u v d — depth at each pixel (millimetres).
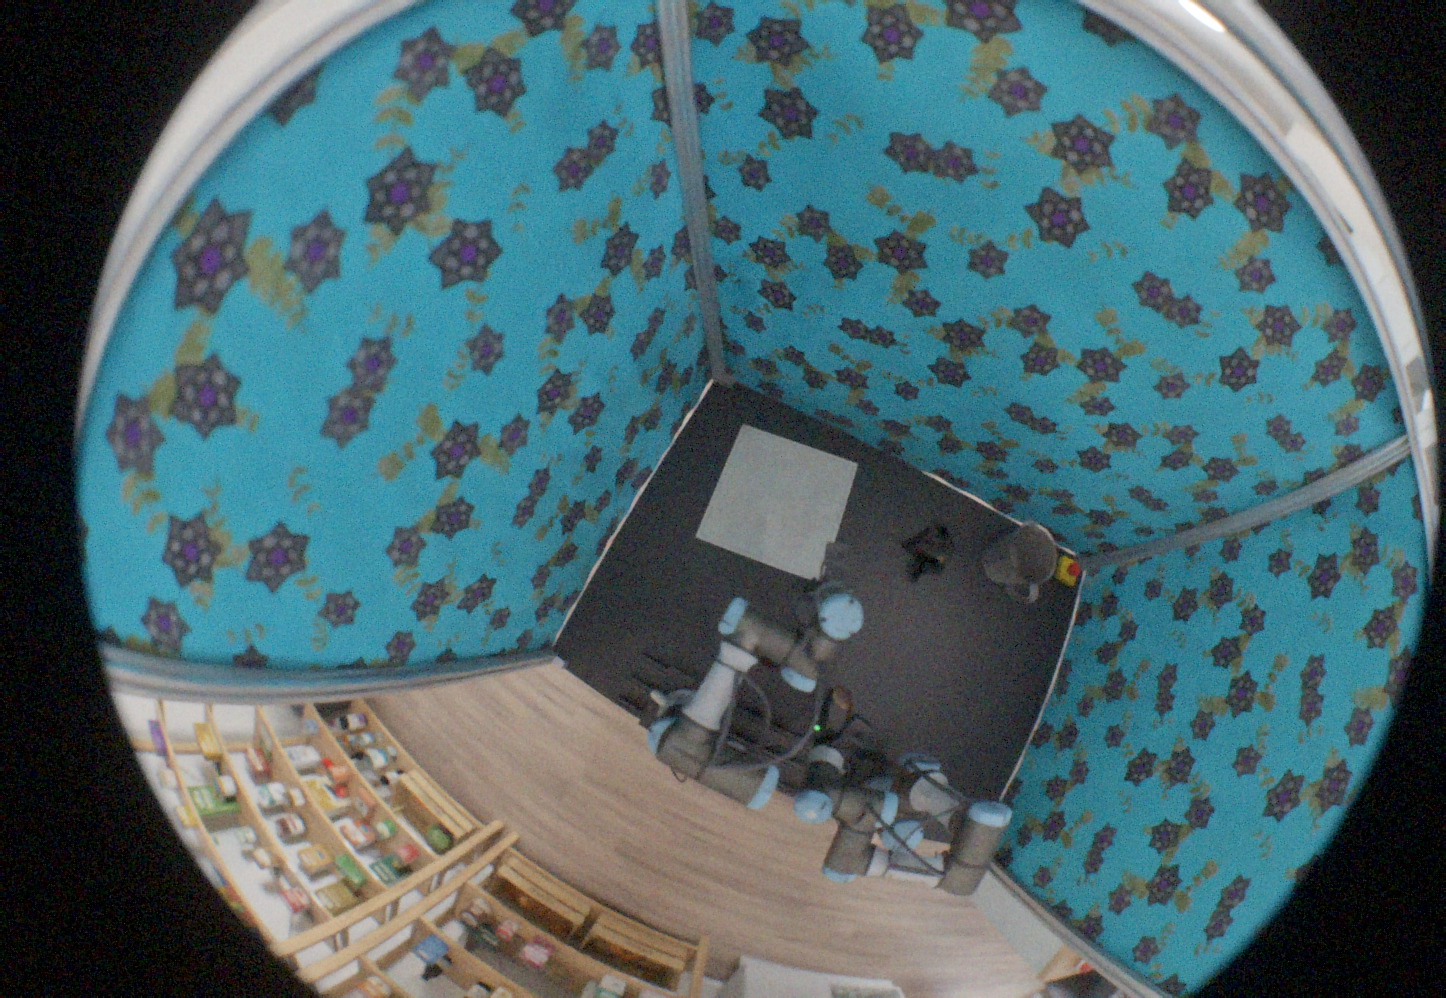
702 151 497
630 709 828
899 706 847
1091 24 113
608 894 1121
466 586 510
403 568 374
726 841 1271
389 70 107
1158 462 514
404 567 375
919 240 484
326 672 253
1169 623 541
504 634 664
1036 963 389
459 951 380
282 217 106
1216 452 395
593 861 1193
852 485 1042
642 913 1088
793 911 1116
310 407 203
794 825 1302
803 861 1230
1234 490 403
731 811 1328
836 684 871
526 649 765
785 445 1079
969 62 232
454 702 1431
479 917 605
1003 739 797
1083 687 719
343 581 283
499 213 307
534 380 498
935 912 1057
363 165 149
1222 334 268
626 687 863
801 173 473
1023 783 700
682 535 996
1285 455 264
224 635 118
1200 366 328
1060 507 828
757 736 828
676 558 976
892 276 569
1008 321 515
